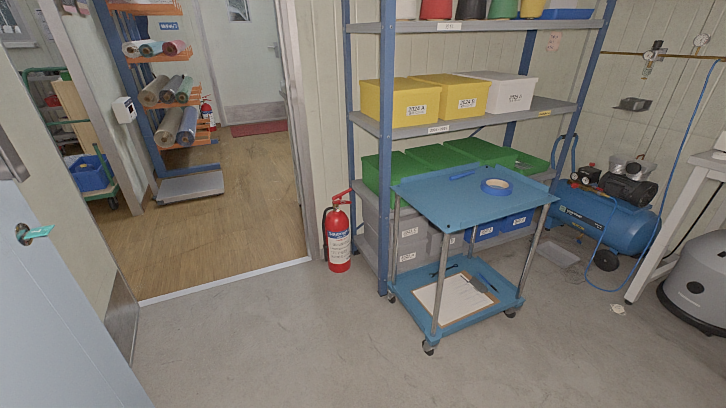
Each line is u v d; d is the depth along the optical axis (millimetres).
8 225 371
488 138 1951
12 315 347
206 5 3805
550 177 1698
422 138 1752
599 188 1683
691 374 1198
